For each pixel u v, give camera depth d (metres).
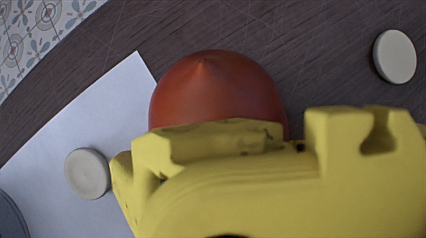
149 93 0.155
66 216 0.167
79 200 0.165
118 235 0.164
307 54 0.146
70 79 0.160
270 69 0.149
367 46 0.142
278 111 0.092
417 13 0.136
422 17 0.136
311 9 0.144
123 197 0.070
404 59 0.132
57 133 0.163
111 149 0.160
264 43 0.148
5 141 0.169
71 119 0.161
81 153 0.153
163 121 0.088
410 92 0.141
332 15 0.143
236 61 0.091
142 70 0.155
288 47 0.147
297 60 0.147
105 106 0.158
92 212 0.164
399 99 0.142
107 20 0.155
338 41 0.144
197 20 0.150
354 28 0.142
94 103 0.159
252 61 0.096
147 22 0.153
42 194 0.168
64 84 0.160
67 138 0.162
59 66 0.160
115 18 0.154
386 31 0.133
